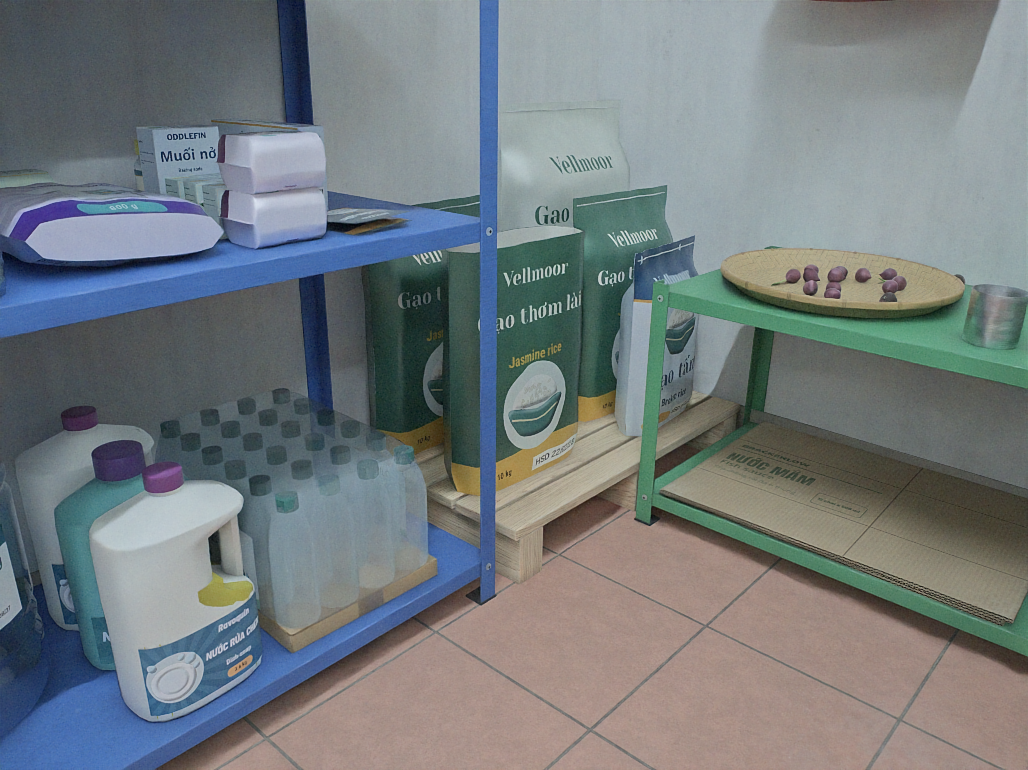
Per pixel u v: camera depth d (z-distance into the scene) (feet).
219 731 3.570
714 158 5.890
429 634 4.205
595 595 4.537
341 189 4.882
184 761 3.412
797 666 4.016
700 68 5.782
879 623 4.336
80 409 3.668
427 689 3.835
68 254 2.610
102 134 3.820
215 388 4.596
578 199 5.313
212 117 4.190
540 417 4.938
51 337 3.880
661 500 5.129
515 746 3.520
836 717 3.701
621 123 6.327
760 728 3.634
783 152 5.544
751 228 5.841
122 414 4.234
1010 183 4.704
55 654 3.620
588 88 6.316
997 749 3.530
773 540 4.663
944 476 5.293
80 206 2.661
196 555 3.141
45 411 3.944
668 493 5.067
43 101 3.603
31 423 3.910
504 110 5.276
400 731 3.590
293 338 4.897
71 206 2.644
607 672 3.961
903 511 4.865
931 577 4.238
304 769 3.386
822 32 5.175
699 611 4.415
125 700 3.306
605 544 5.021
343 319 5.137
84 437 3.620
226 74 4.186
